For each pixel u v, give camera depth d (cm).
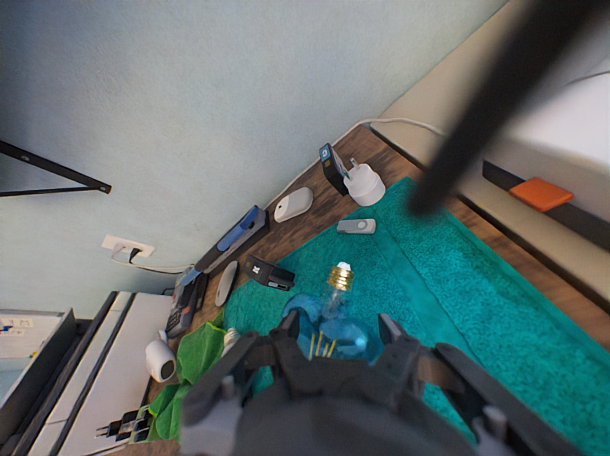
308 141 36.7
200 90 27.6
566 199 10.7
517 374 10.5
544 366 10.0
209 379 8.0
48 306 68.8
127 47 23.1
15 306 64.9
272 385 7.6
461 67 25.2
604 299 11.0
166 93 27.2
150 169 35.6
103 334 46.2
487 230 14.4
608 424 8.3
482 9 26.1
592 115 9.6
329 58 27.4
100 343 45.1
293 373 7.2
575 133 9.8
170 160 34.9
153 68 25.0
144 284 68.5
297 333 15.1
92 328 45.4
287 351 9.1
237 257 44.1
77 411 37.8
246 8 22.4
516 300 11.7
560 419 9.1
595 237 11.1
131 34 22.4
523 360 10.6
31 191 28.0
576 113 10.1
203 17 22.3
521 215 14.8
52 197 36.5
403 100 30.5
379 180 21.3
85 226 43.3
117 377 44.1
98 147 31.1
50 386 51.7
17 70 23.0
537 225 14.0
